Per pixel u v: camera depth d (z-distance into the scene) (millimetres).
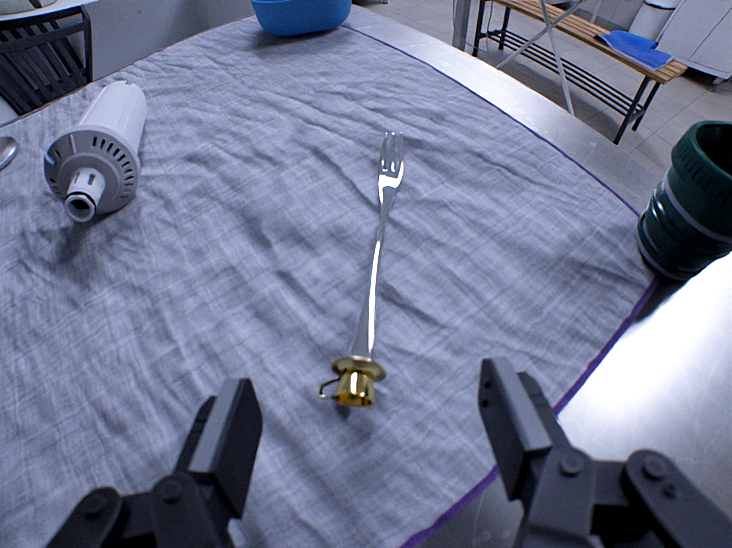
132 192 202
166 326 163
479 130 236
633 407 136
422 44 314
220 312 168
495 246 184
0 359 154
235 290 174
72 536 58
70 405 142
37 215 212
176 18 730
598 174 215
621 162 223
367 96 260
